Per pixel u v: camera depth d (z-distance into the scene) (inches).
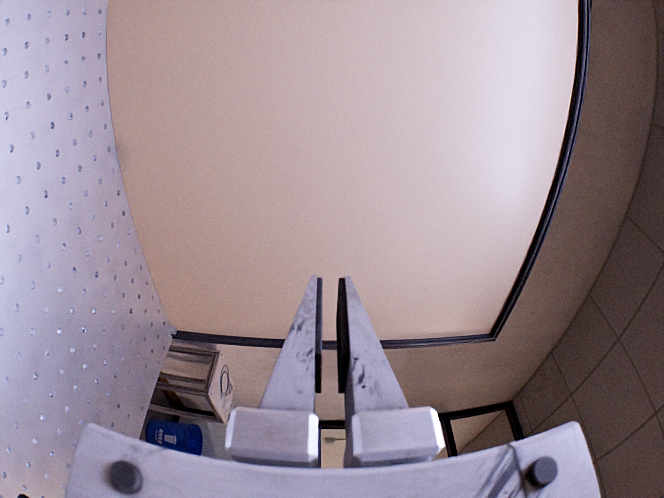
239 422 2.17
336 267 27.93
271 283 28.84
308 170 22.88
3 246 9.35
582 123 39.39
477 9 15.79
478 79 18.87
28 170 11.08
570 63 17.07
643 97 33.77
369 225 25.61
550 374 74.18
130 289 24.24
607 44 29.86
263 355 69.17
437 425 2.23
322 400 81.69
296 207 24.56
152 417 70.75
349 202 24.42
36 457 7.90
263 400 2.54
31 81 9.31
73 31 11.35
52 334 13.29
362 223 25.49
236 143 21.48
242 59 18.07
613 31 27.85
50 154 12.95
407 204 24.59
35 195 12.04
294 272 28.15
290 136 21.38
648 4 19.71
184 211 24.40
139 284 25.93
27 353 10.48
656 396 30.73
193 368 73.46
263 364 71.27
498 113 20.23
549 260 55.87
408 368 73.58
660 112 32.41
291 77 19.01
